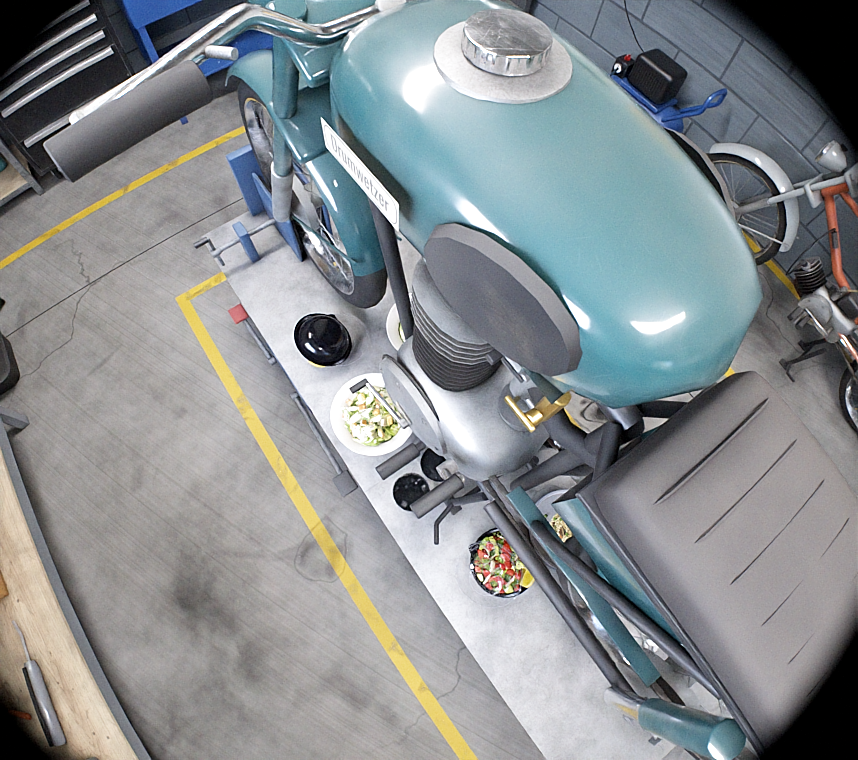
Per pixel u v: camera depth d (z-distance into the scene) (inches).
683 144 14.45
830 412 70.34
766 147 69.36
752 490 14.80
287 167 32.08
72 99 71.36
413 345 32.40
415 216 15.40
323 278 56.78
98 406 69.30
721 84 69.51
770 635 13.25
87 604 59.68
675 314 11.83
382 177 15.66
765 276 78.99
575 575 28.77
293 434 68.29
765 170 59.56
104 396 69.86
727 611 13.63
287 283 56.49
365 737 55.21
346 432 48.09
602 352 12.72
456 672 58.03
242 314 66.56
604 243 12.02
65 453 66.74
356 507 64.93
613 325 12.19
